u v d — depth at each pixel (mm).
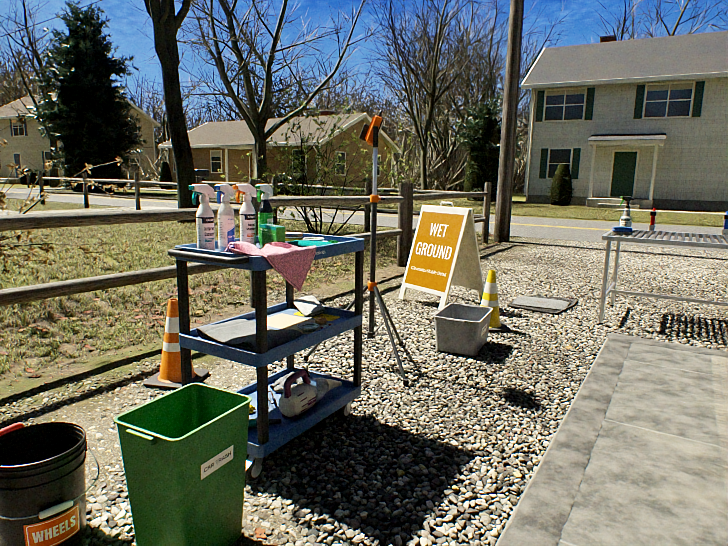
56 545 1544
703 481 2011
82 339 3640
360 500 1877
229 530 1591
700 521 1767
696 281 6194
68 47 26895
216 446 1475
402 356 3423
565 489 1931
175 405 1634
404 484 1987
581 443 2273
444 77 25820
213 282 5521
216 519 1526
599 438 2329
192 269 3845
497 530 1723
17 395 2671
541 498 1873
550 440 2318
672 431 2409
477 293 5273
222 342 1981
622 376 3075
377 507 1821
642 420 2515
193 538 1448
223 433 1494
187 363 2075
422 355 3406
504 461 2131
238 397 1619
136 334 3755
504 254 8084
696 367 3258
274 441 1948
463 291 5371
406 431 2376
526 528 1710
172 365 2807
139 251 7464
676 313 4636
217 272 6124
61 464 1515
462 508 1827
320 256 2068
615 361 3323
